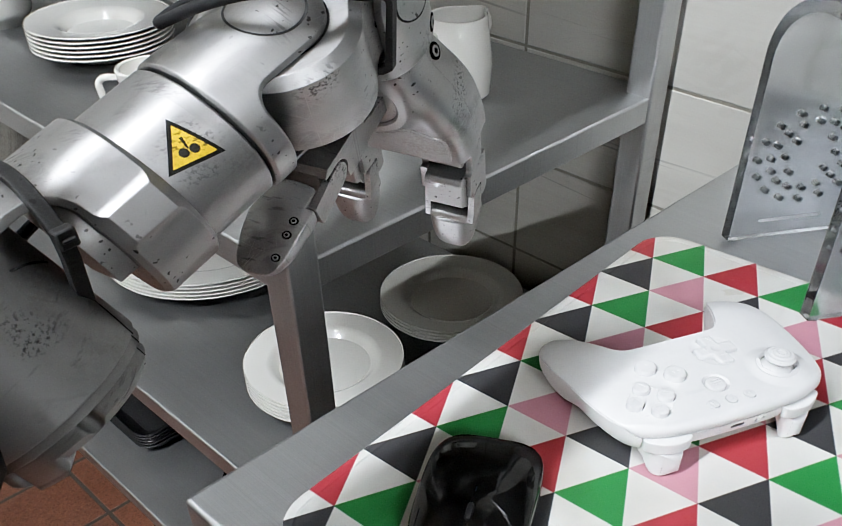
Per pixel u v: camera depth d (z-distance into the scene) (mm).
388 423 539
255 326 1092
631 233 716
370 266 1199
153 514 1265
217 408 971
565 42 930
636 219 943
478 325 618
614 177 972
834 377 567
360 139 362
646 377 511
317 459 515
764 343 536
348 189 491
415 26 331
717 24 801
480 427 533
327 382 697
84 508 1514
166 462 1348
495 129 794
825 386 560
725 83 824
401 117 380
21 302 238
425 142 399
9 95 872
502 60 934
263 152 279
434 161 431
